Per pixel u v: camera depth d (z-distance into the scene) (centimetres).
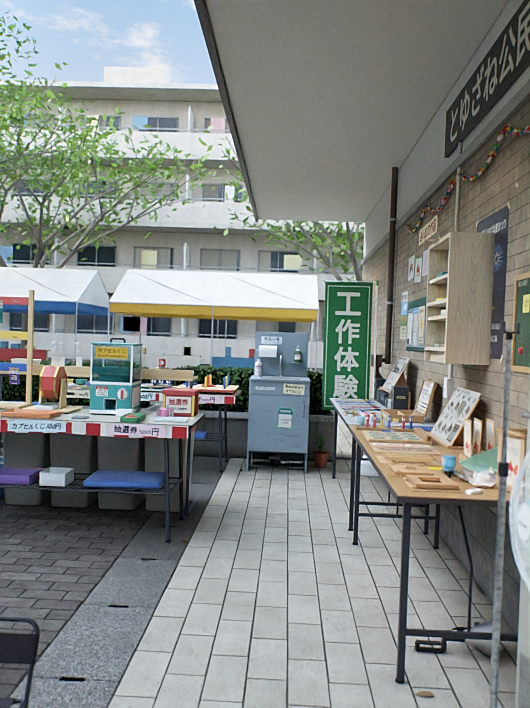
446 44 358.3
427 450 303.0
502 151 311.8
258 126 508.3
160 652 243.8
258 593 303.7
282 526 413.9
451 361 320.2
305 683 225.5
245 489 511.2
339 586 315.9
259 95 443.4
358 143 542.6
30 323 421.8
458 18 329.4
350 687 224.0
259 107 466.4
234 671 231.9
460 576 335.5
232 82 422.5
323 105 457.9
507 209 301.1
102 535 382.1
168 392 402.8
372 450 303.0
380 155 575.1
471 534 338.9
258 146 561.2
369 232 841.6
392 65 387.9
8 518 409.8
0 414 383.4
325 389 596.5
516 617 270.5
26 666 230.2
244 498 482.4
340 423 944.3
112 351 397.0
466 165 376.3
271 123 500.1
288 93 437.9
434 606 295.9
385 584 320.7
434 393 436.4
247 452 581.1
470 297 319.2
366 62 385.1
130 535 384.1
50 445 439.4
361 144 545.1
